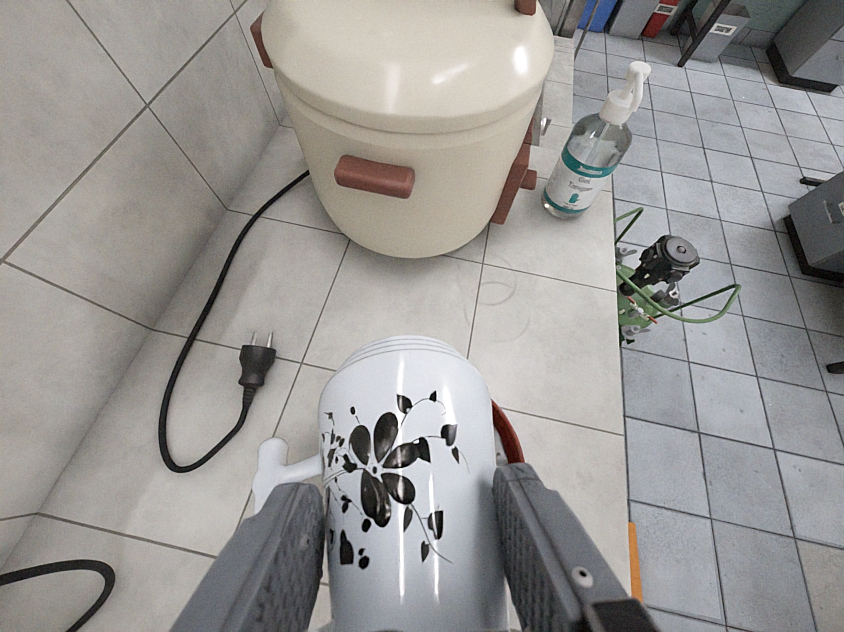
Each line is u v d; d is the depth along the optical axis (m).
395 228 0.342
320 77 0.227
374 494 0.094
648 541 1.046
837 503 1.129
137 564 0.284
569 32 1.000
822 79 2.142
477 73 0.226
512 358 0.386
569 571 0.061
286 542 0.076
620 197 1.689
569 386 0.376
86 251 0.289
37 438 0.283
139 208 0.329
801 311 1.459
